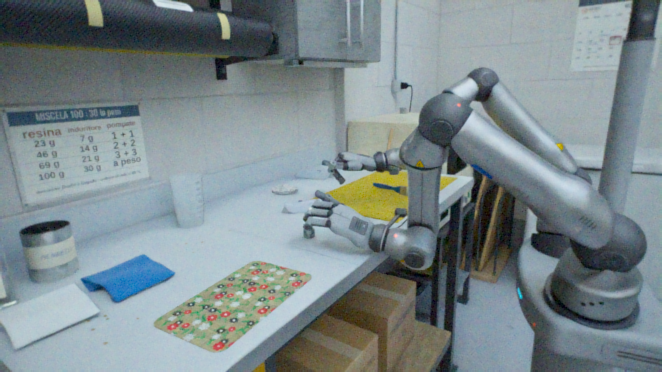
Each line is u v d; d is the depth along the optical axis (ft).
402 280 5.311
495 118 3.604
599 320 2.451
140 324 2.115
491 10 8.846
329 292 2.419
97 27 2.400
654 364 2.335
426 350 5.190
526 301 2.884
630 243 2.179
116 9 2.465
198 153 4.231
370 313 4.587
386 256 3.067
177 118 3.969
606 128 8.116
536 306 2.720
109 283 2.424
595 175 6.808
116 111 3.440
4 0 2.020
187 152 4.115
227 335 1.989
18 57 2.860
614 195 2.810
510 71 8.892
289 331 2.123
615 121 2.725
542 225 3.532
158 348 1.918
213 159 4.408
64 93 3.122
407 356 5.086
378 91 7.429
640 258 2.211
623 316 2.406
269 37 3.578
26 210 3.013
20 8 2.077
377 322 4.560
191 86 4.055
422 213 2.732
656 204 6.425
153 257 2.937
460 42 9.372
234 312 2.186
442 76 9.791
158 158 3.852
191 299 2.333
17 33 2.131
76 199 3.289
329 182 4.988
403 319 4.975
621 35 7.649
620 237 2.192
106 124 3.384
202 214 3.884
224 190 4.500
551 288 2.709
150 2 2.683
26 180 2.966
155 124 3.782
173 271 2.705
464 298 7.559
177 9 2.833
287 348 4.165
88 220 3.319
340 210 2.824
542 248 3.462
